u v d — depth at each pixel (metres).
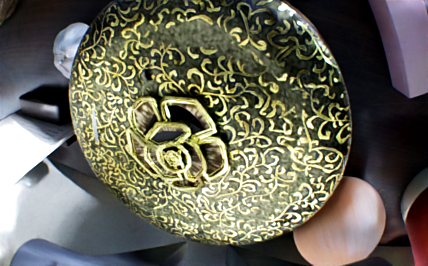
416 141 0.144
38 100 0.221
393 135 0.151
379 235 0.126
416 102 0.132
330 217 0.134
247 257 0.070
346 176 0.162
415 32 0.090
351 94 0.150
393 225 0.187
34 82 0.242
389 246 0.220
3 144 0.181
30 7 0.191
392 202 0.176
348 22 0.128
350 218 0.127
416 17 0.085
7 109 0.301
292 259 0.223
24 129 0.211
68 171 0.314
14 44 0.226
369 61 0.135
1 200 0.230
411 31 0.091
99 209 0.264
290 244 0.242
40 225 0.219
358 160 0.170
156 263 0.057
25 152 0.175
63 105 0.220
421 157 0.148
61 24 0.191
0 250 0.164
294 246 0.239
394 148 0.155
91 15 0.178
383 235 0.196
